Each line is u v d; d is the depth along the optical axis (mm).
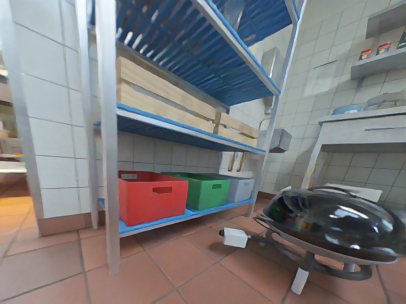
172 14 522
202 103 652
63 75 598
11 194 1240
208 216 1183
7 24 482
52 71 575
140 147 890
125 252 644
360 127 996
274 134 1422
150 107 498
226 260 658
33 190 632
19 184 1578
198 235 858
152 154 955
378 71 1252
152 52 720
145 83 466
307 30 1610
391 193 1287
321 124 1186
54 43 559
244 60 680
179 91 557
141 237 776
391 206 1293
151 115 445
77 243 673
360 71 1273
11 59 505
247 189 1093
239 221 1142
